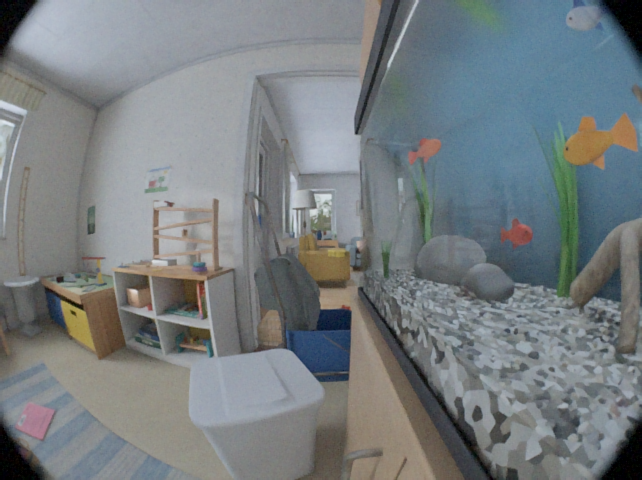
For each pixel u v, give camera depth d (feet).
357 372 1.020
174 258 4.437
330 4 3.038
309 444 1.387
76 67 1.927
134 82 4.213
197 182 4.409
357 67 4.271
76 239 4.471
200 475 1.109
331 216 19.275
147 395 2.174
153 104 4.429
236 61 4.370
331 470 1.481
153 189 4.429
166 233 4.437
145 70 3.926
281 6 3.037
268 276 2.790
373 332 0.777
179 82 4.407
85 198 4.516
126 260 4.476
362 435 0.720
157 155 4.430
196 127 4.402
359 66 4.269
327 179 18.652
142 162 4.443
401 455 0.300
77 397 1.177
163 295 3.587
